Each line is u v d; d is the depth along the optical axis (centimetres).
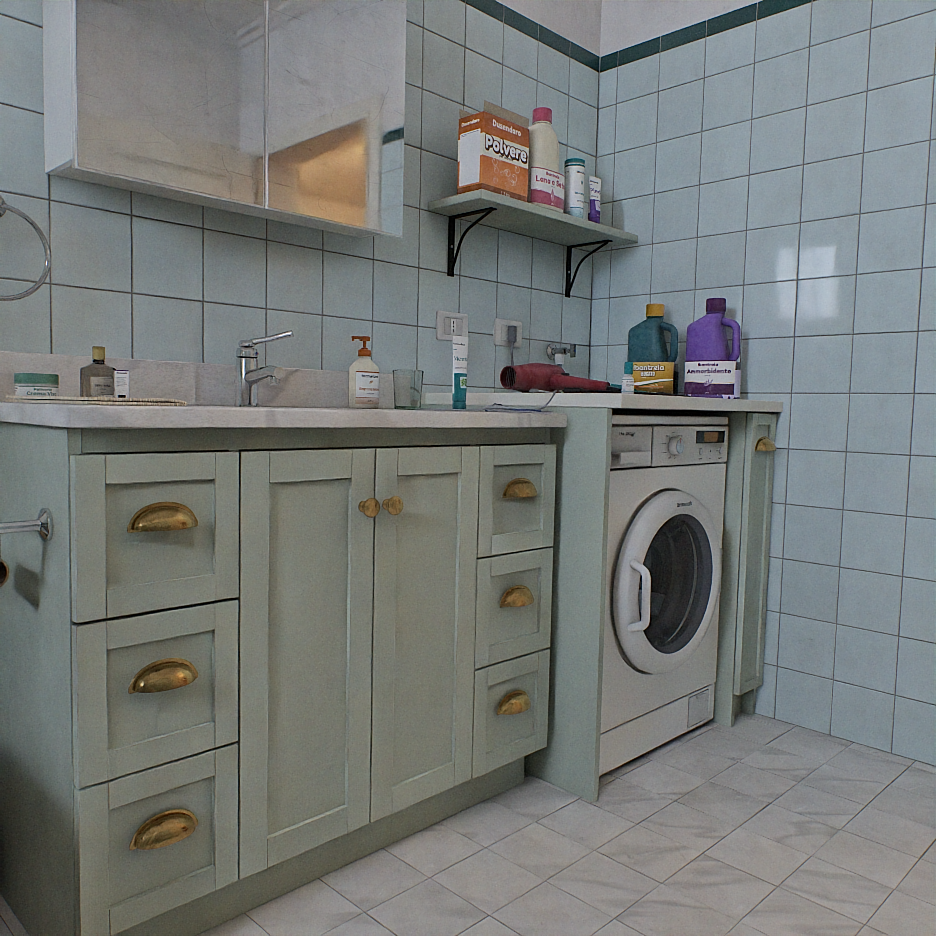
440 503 155.7
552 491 178.3
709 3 237.0
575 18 254.6
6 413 122.5
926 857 159.5
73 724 110.8
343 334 199.5
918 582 202.3
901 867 155.7
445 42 216.4
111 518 111.8
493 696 170.3
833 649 217.6
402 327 212.6
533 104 242.5
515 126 210.9
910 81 199.7
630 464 187.0
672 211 247.0
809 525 221.0
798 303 221.0
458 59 220.1
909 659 204.4
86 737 110.6
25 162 147.5
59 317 153.3
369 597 143.9
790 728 223.5
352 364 190.4
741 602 220.0
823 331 216.5
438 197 218.4
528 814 172.9
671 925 136.6
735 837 165.4
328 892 143.6
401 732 152.6
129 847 115.9
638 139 254.5
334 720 141.3
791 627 225.5
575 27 254.9
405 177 209.9
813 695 221.8
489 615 166.5
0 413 124.6
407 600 151.4
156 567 116.8
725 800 181.1
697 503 201.7
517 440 172.0
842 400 213.7
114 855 115.3
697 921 137.8
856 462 211.8
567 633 182.1
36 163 148.8
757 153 227.6
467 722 164.0
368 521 142.6
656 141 250.3
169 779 119.6
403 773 153.7
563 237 245.2
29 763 124.4
